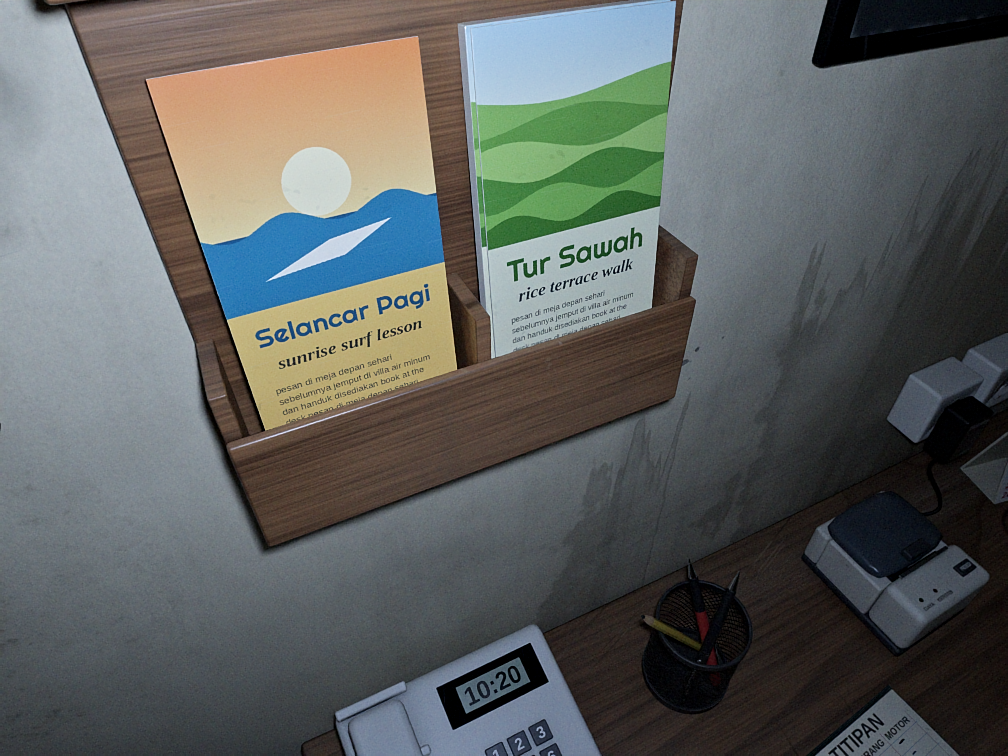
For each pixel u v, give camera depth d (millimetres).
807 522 764
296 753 615
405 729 512
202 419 344
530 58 279
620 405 396
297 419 323
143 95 236
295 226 274
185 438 346
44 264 264
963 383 679
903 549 639
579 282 354
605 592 690
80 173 251
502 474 486
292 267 283
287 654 508
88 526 353
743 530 751
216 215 258
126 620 409
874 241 513
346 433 314
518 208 315
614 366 371
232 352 316
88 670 422
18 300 268
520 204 314
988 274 636
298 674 532
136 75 231
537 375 347
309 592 472
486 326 319
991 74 452
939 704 610
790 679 631
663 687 601
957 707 607
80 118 240
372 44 250
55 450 317
